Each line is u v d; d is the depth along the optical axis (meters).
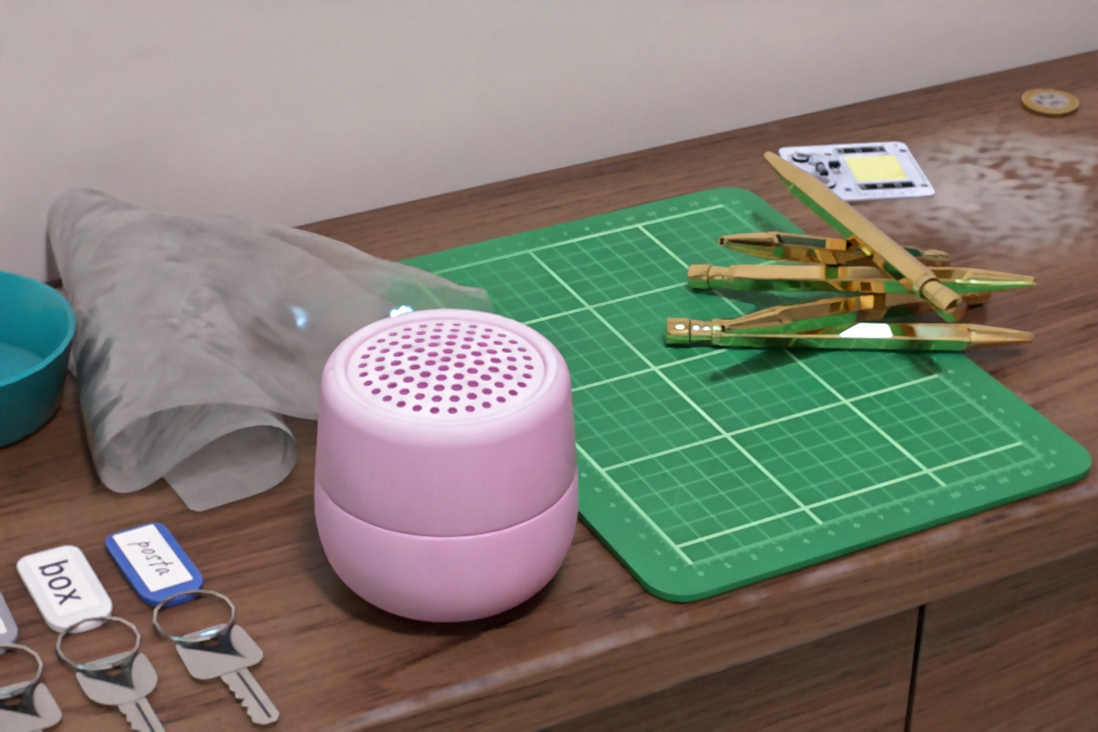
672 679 0.750
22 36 0.877
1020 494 0.797
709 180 1.001
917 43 1.088
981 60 1.111
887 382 0.856
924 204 0.985
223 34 0.917
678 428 0.828
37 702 0.696
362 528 0.710
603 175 1.003
